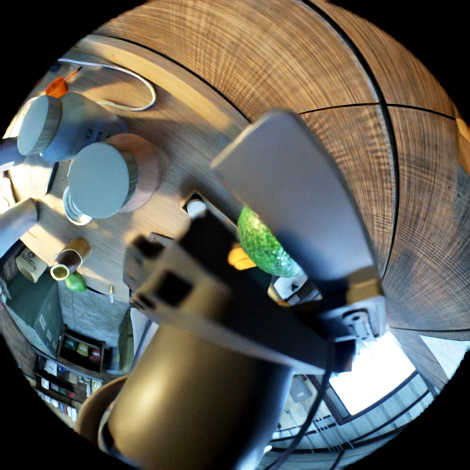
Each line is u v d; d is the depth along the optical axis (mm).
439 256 59
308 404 1395
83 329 1351
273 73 75
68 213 187
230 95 145
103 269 297
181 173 269
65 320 1136
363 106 51
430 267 80
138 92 150
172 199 288
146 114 184
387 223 130
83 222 211
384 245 168
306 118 109
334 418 863
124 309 1436
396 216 116
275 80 83
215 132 248
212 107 164
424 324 124
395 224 126
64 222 200
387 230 139
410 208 80
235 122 178
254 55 61
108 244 276
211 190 307
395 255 154
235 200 337
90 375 855
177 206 299
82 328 1335
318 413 1114
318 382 1644
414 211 76
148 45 57
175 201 292
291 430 1112
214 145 261
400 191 81
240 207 349
